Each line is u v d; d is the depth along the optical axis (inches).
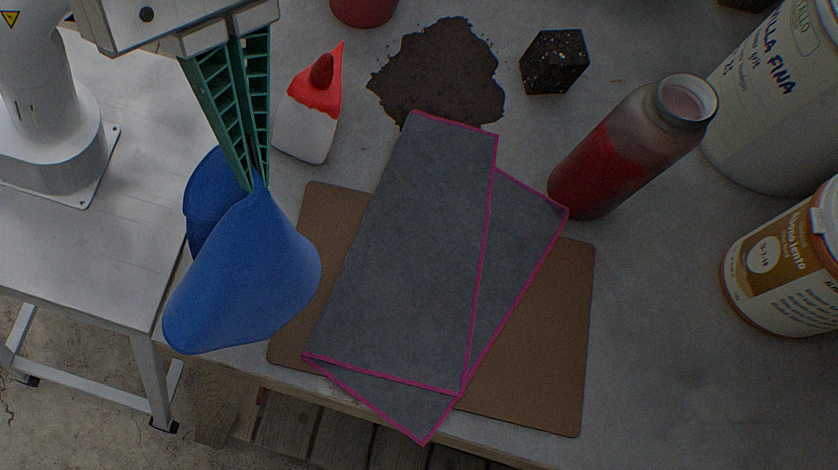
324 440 48.56
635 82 27.89
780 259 22.43
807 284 21.78
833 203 20.55
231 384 33.21
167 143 31.74
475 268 24.94
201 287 17.68
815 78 21.83
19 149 28.22
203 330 19.23
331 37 28.53
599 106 27.52
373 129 27.16
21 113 26.06
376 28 28.68
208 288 17.55
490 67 27.96
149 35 10.85
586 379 24.03
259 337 22.81
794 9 22.38
